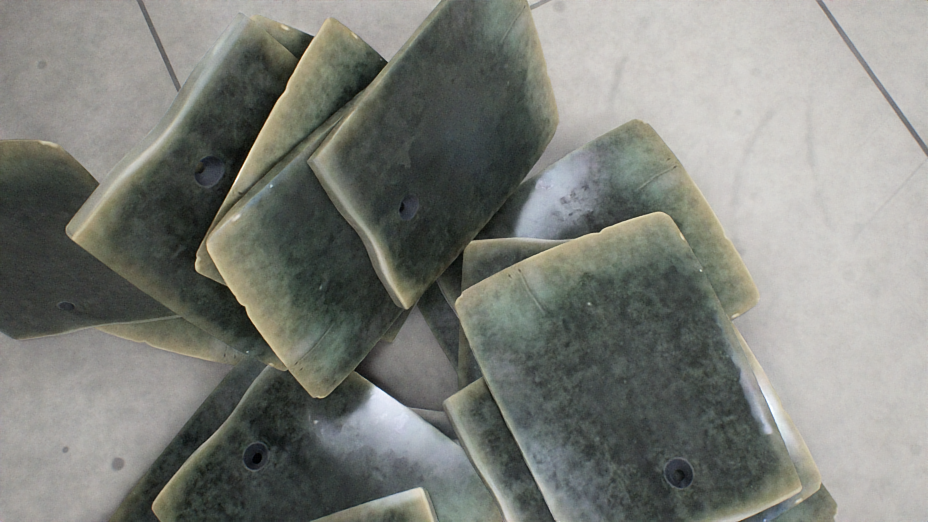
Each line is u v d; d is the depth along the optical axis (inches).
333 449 18.35
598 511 16.94
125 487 20.21
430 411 19.10
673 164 20.43
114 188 14.31
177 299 16.10
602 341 17.96
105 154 22.62
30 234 17.74
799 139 21.60
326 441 18.44
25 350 21.28
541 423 17.40
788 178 21.33
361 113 16.22
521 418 17.43
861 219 20.94
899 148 21.38
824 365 20.04
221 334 17.23
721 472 17.31
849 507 19.16
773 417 17.83
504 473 17.31
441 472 17.84
